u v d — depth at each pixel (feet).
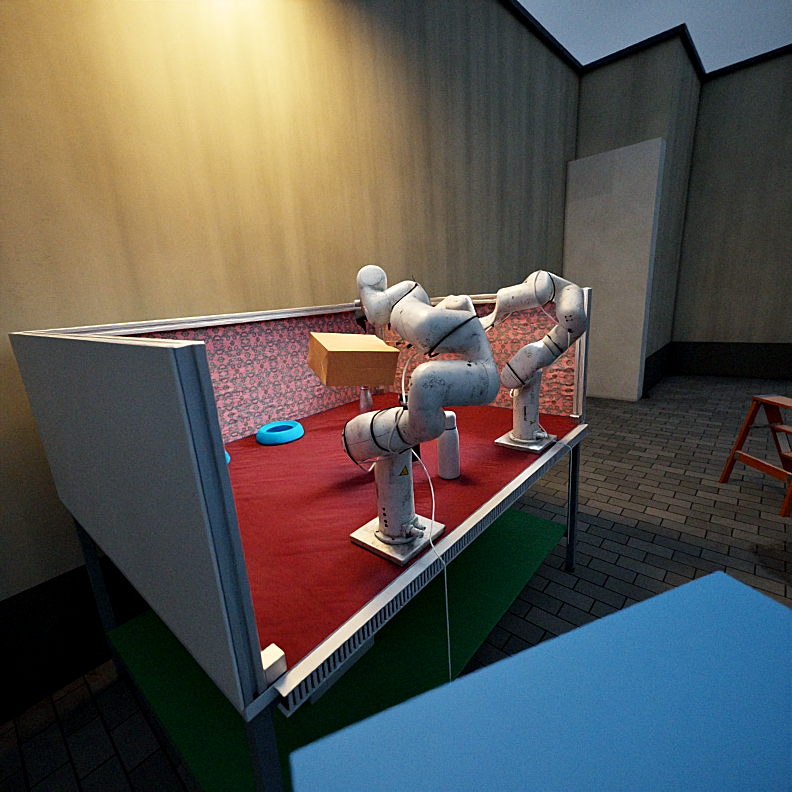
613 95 14.304
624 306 14.791
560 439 5.397
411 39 8.525
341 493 4.357
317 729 3.818
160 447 2.026
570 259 15.611
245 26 6.056
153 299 5.551
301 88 6.814
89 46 4.814
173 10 5.381
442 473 4.482
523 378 4.777
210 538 1.897
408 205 9.036
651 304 15.067
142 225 5.365
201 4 5.609
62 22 4.634
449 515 3.786
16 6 4.375
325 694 4.135
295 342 6.889
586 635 1.359
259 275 6.630
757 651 1.275
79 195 4.875
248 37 6.103
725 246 16.881
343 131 7.528
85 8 4.761
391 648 4.594
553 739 1.067
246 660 2.159
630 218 14.079
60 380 3.175
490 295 6.457
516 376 4.788
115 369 2.200
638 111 13.957
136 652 4.829
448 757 1.042
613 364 15.470
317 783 1.010
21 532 4.852
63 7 4.630
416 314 2.543
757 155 15.752
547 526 6.636
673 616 1.414
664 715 1.109
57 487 4.639
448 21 9.301
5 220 4.459
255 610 2.811
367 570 3.121
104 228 5.079
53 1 4.569
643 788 0.961
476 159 10.745
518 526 6.688
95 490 3.312
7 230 4.477
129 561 3.101
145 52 5.205
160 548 2.457
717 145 16.387
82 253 4.951
